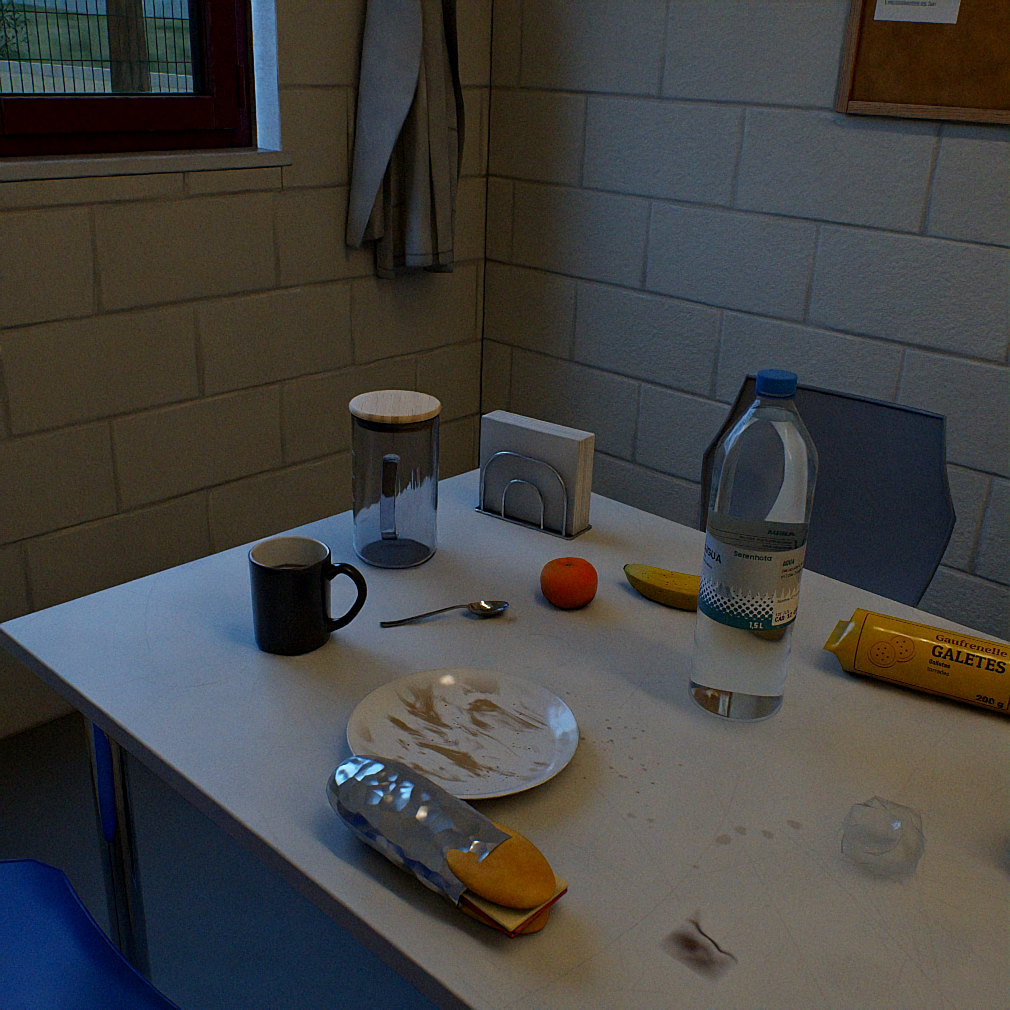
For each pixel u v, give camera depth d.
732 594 0.975
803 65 2.091
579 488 1.373
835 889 0.821
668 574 1.224
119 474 2.217
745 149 2.217
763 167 2.199
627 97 2.380
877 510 1.779
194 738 0.969
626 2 2.320
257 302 2.335
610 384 2.606
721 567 0.975
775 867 0.841
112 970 1.091
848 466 1.801
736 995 0.725
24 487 2.081
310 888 0.818
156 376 2.214
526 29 2.516
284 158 2.276
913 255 2.038
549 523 1.407
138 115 2.110
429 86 2.357
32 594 2.157
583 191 2.521
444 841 0.786
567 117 2.498
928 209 2.001
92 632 1.134
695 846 0.860
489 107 2.655
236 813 0.878
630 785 0.929
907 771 0.961
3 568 2.097
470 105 2.604
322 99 2.308
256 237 2.288
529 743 0.968
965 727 1.028
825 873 0.837
